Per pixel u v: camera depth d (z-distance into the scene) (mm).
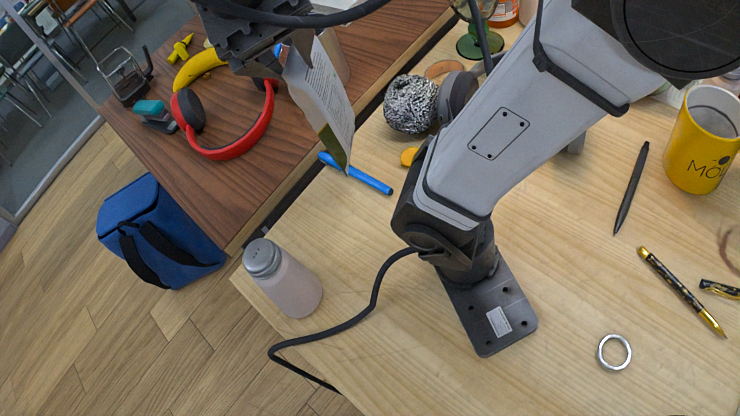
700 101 375
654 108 473
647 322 353
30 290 1799
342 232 514
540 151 227
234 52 283
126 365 1373
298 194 817
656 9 113
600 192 439
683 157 377
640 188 425
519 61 195
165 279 1408
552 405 345
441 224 322
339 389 412
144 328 1438
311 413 1111
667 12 112
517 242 440
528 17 598
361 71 638
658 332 344
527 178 477
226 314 1367
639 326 354
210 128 681
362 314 438
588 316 376
